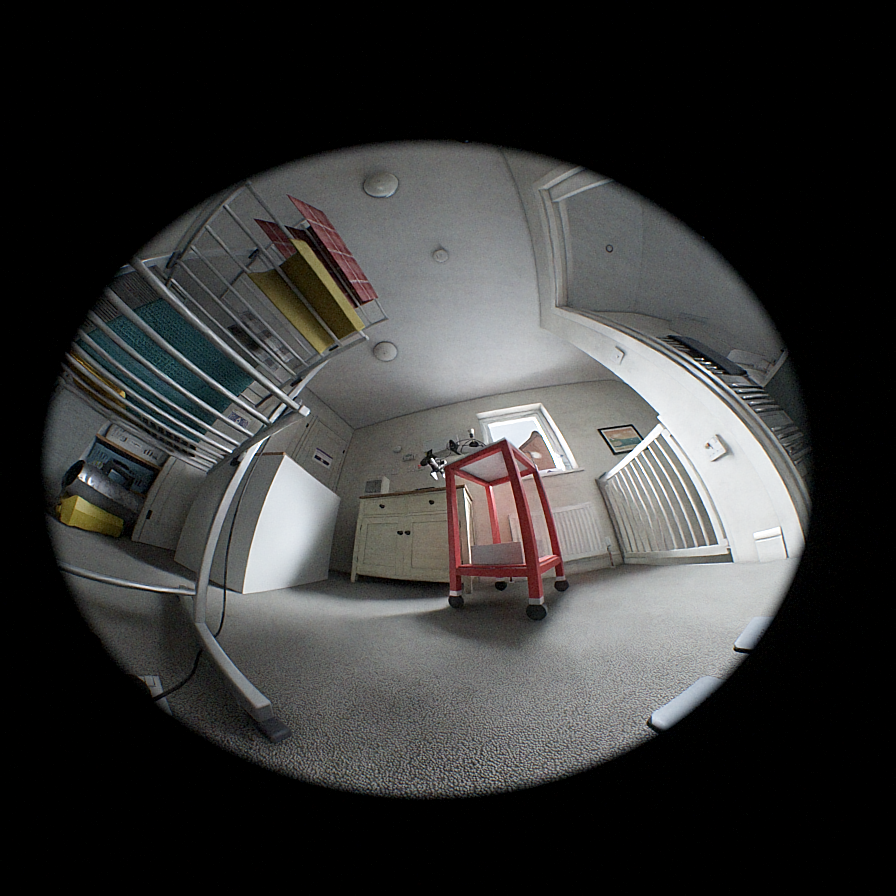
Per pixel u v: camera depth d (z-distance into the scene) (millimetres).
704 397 233
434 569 994
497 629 373
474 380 1962
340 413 2452
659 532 782
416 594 861
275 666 134
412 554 1098
